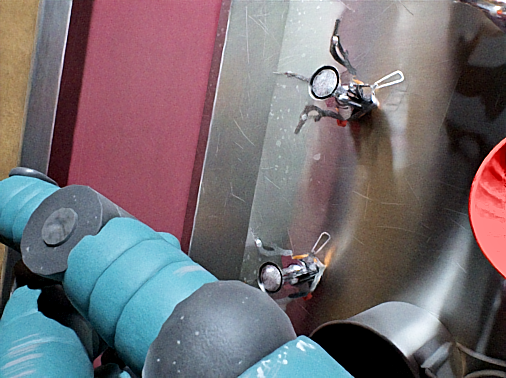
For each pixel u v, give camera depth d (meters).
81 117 0.326
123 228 0.058
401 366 0.336
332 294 0.392
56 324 0.061
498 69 0.302
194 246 0.421
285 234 0.443
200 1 0.397
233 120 0.432
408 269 0.339
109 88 0.340
